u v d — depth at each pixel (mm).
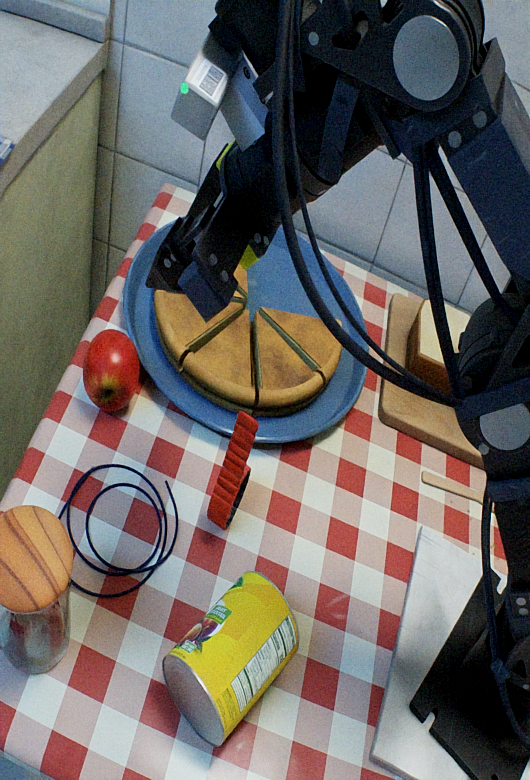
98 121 977
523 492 443
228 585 631
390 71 329
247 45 372
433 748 569
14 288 835
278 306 871
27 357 948
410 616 644
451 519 742
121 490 661
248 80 402
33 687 529
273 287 890
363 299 925
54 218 911
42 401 1069
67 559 484
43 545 479
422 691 590
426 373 805
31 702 522
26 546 473
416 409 802
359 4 318
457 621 642
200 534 655
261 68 376
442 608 658
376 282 956
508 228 353
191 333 760
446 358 408
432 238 370
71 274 1052
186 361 738
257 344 780
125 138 990
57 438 676
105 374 662
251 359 794
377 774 557
